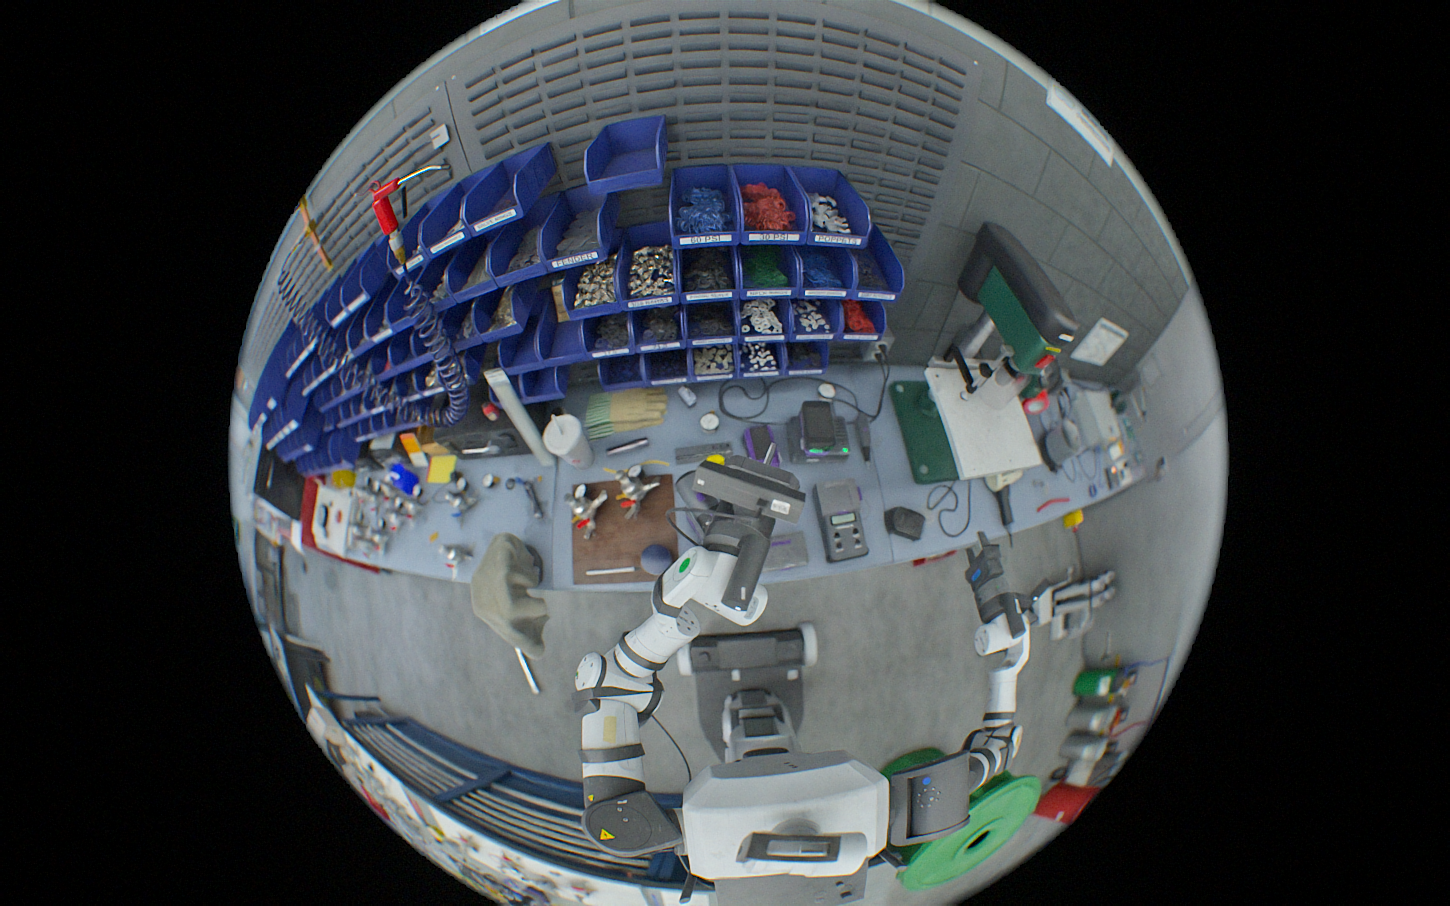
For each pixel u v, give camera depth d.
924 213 0.592
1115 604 1.078
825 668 1.513
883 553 0.933
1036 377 0.776
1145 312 0.574
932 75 0.236
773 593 1.669
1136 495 1.031
